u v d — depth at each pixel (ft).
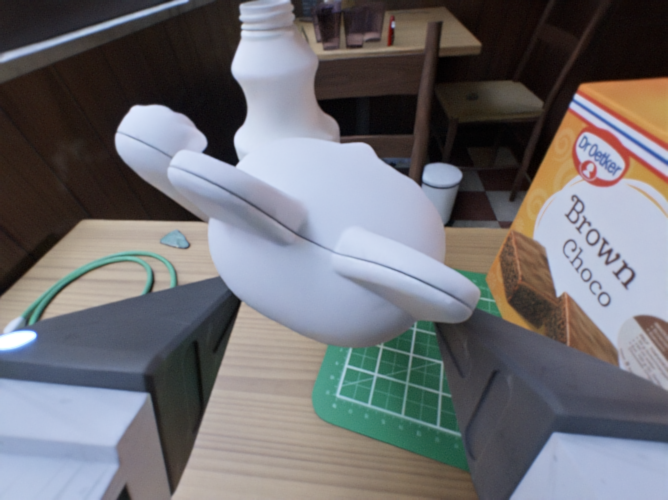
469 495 0.629
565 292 0.631
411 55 1.856
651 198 0.448
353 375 0.812
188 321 0.198
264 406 0.783
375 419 0.734
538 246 0.716
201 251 1.214
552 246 0.667
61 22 1.615
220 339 0.260
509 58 5.249
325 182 0.230
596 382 0.177
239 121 3.554
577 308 0.599
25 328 0.168
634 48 3.898
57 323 0.177
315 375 0.829
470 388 0.233
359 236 0.203
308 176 0.232
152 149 0.263
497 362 0.204
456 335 0.270
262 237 0.226
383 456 0.688
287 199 0.207
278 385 0.818
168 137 0.266
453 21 3.913
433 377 0.792
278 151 0.250
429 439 0.696
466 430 0.235
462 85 4.843
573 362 0.200
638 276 0.472
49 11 1.554
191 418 0.214
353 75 1.966
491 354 0.211
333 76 1.975
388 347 0.860
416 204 0.241
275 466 0.690
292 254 0.224
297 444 0.718
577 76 4.307
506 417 0.189
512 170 5.716
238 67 0.592
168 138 0.266
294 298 0.231
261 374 0.843
